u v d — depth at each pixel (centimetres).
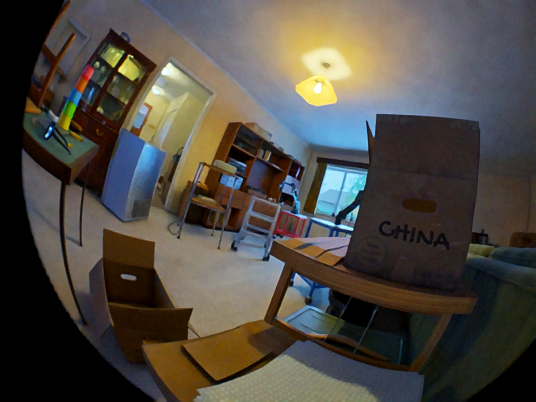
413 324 65.8
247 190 295.0
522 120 121.0
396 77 184.0
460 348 14.0
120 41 92.2
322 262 38.6
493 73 106.0
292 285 148.7
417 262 31.1
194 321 52.8
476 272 32.2
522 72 75.8
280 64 225.6
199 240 173.4
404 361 29.9
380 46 152.5
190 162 240.0
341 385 11.8
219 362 13.1
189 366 8.8
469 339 13.8
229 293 99.1
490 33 73.9
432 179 37.0
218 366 11.9
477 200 279.7
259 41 190.4
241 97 309.5
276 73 247.0
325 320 66.0
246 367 14.5
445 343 22.6
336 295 97.2
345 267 38.6
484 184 281.3
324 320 65.8
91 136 83.2
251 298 104.3
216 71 254.9
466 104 166.5
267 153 365.9
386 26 127.8
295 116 365.3
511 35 57.6
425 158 38.7
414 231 34.6
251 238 281.6
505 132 160.9
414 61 151.9
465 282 36.2
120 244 39.9
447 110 194.1
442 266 27.7
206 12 147.9
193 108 413.2
